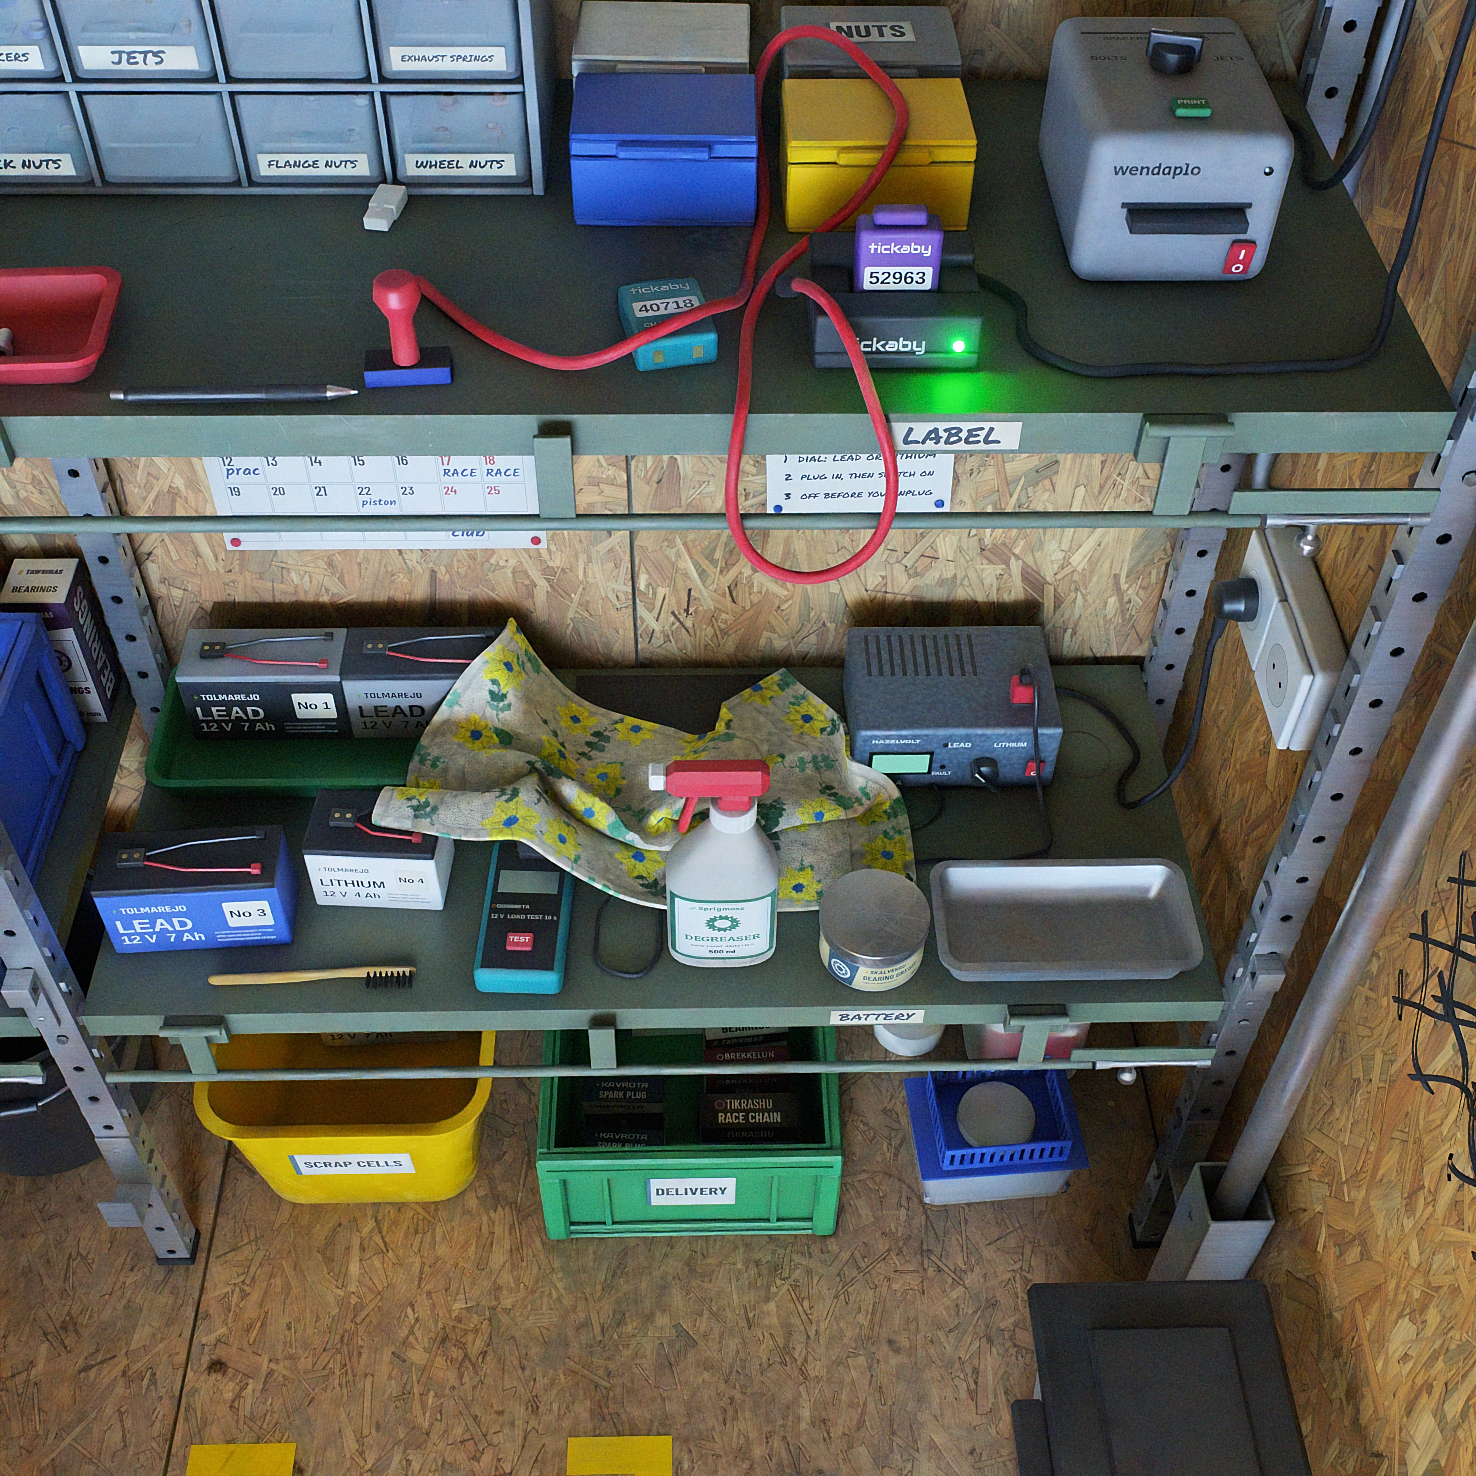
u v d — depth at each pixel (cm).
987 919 152.4
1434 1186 117.9
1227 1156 163.8
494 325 106.1
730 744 160.9
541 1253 178.8
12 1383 168.8
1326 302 109.1
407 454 102.0
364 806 150.3
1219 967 165.8
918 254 100.6
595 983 147.7
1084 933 151.5
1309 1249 142.1
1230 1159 148.6
